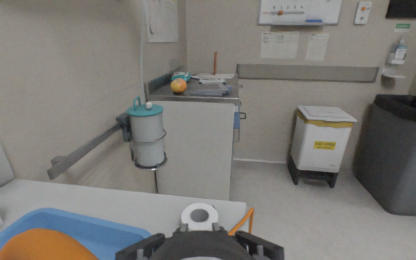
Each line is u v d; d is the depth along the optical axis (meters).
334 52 1.745
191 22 1.808
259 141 2.147
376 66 1.741
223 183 1.206
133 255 0.165
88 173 0.668
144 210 0.341
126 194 0.376
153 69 1.157
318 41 1.730
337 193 1.750
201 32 1.828
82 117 0.627
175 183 1.253
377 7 1.587
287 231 1.401
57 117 0.536
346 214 1.536
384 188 1.578
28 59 0.450
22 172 0.451
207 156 1.152
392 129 1.512
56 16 0.513
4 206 0.346
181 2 1.631
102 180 0.746
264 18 1.707
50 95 0.511
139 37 0.965
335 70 1.775
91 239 0.278
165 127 1.119
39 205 0.349
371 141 1.737
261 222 1.473
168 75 1.347
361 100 1.860
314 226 1.437
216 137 1.101
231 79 1.478
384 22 1.617
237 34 1.795
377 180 1.655
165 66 1.353
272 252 0.162
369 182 1.750
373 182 1.701
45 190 0.384
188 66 1.956
